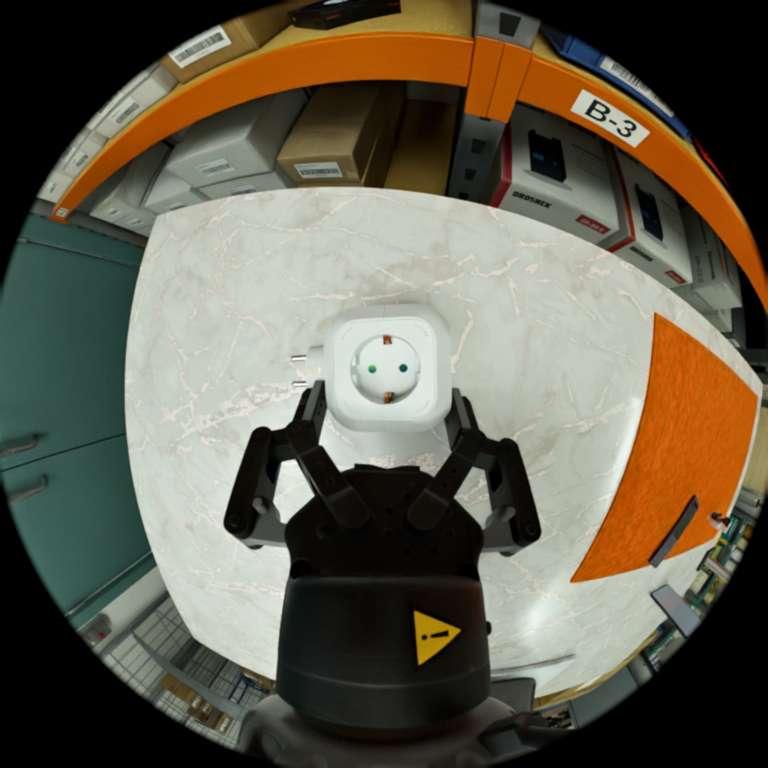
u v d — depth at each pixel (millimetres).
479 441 127
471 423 144
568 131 215
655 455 186
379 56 83
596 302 187
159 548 285
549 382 200
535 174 238
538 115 218
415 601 51
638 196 211
